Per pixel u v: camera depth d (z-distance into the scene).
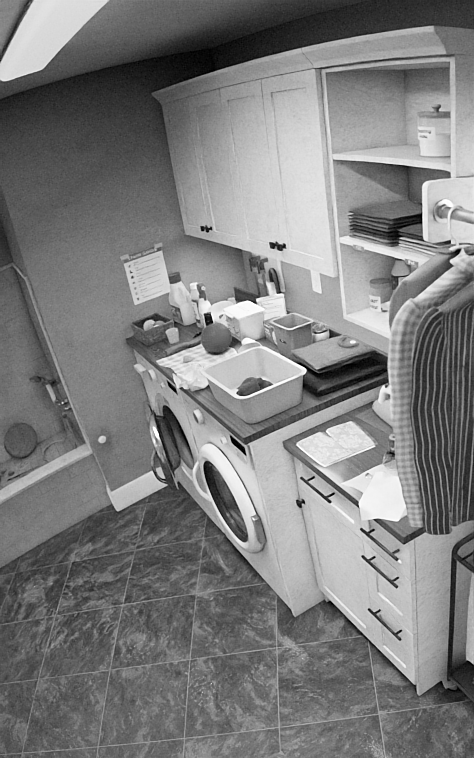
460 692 2.443
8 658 2.620
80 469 3.101
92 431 2.923
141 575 2.959
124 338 2.721
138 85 1.864
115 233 2.321
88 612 2.803
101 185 2.111
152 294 2.665
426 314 1.124
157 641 2.667
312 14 1.424
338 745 2.301
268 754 2.280
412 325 1.196
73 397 2.726
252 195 1.872
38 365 3.098
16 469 3.227
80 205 2.112
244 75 1.432
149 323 2.664
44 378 2.977
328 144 1.429
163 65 1.857
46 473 2.963
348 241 1.644
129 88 1.849
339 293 2.367
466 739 2.301
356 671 2.529
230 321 2.492
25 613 2.817
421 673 2.326
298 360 2.157
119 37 1.148
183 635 2.686
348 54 1.101
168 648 2.638
